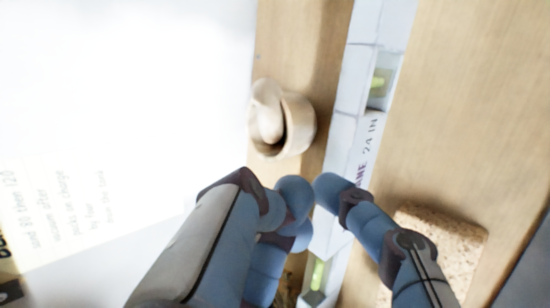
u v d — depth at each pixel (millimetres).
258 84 202
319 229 239
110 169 282
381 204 251
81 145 255
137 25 253
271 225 93
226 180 74
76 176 261
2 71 200
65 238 275
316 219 240
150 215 338
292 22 290
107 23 236
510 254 183
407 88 213
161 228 359
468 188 195
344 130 199
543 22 151
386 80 217
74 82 234
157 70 281
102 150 270
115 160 283
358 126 193
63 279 289
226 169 407
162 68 284
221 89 348
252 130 297
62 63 224
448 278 191
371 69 177
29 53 207
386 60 214
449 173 202
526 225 174
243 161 428
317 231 242
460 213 202
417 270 76
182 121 324
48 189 248
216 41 318
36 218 250
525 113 164
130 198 311
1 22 191
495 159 180
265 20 321
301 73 294
